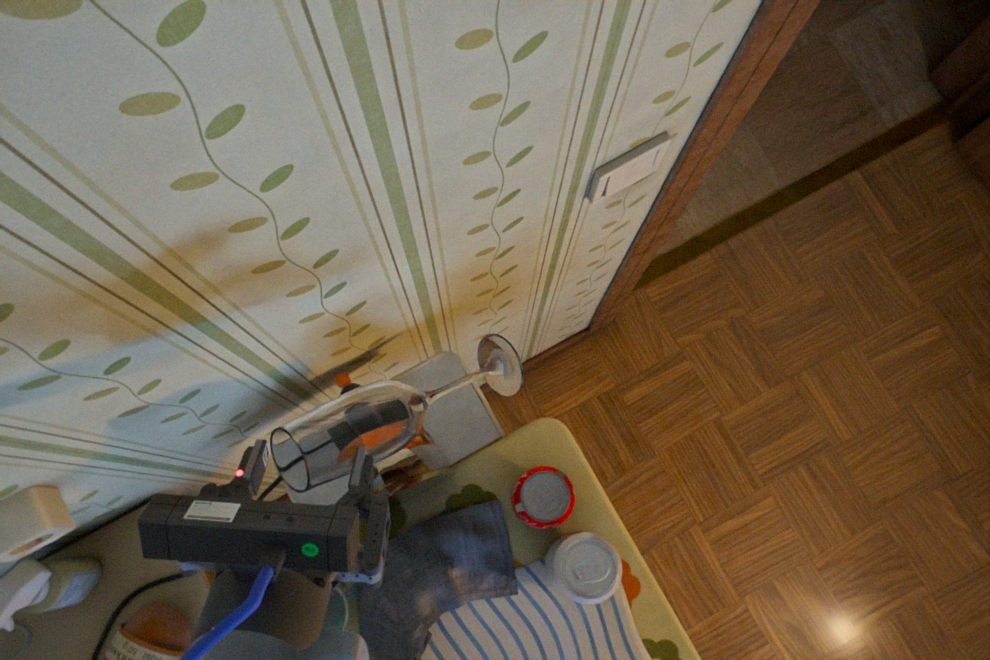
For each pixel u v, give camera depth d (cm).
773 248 202.8
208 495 66.4
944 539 191.3
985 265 202.1
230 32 42.3
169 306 67.4
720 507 192.2
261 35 43.7
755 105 209.0
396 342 115.0
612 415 195.7
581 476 106.3
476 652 102.6
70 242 52.2
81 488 101.4
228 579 59.3
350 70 50.4
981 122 208.1
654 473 193.5
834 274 201.7
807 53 211.3
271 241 66.0
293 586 59.2
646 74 74.7
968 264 202.1
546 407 196.0
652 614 103.5
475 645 102.7
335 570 56.1
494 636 102.9
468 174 74.1
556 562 90.0
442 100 59.5
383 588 101.1
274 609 57.7
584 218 107.1
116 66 40.6
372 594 100.9
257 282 71.9
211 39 42.1
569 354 198.2
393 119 58.4
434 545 101.5
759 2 73.7
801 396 196.6
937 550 190.9
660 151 93.4
